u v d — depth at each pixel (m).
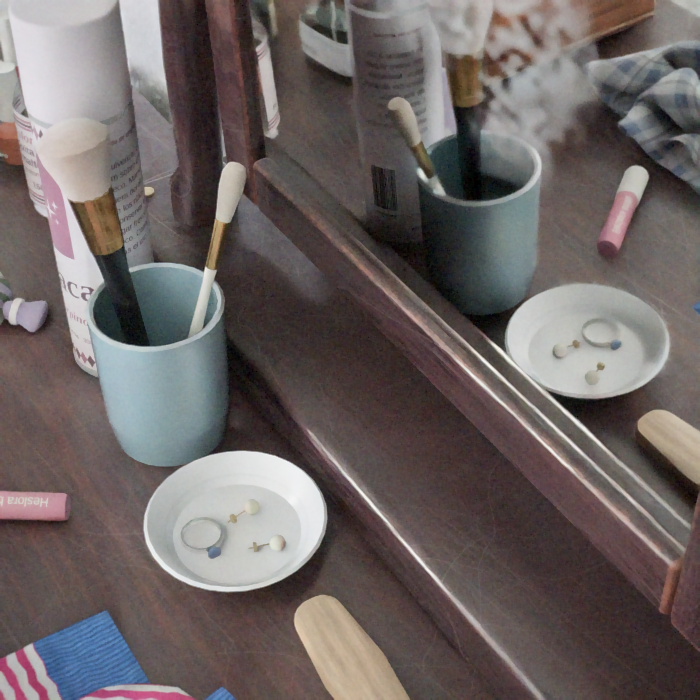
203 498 0.628
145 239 0.658
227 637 0.572
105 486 0.641
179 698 0.544
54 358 0.714
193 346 0.598
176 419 0.624
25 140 0.772
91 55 0.571
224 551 0.603
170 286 0.647
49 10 0.569
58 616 0.581
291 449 0.653
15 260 0.781
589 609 0.541
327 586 0.594
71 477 0.646
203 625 0.577
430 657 0.564
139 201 0.641
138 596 0.590
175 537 0.610
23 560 0.606
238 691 0.551
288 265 0.720
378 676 0.544
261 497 0.629
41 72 0.574
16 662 0.560
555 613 0.539
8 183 0.844
